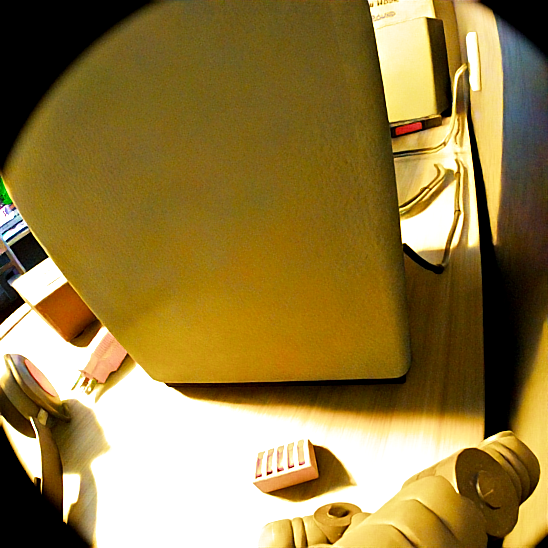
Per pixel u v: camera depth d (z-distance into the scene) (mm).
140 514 162
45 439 188
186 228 133
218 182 117
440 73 801
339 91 91
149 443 205
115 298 172
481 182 492
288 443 170
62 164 120
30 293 349
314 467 156
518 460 57
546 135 106
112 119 105
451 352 202
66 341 344
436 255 298
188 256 143
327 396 201
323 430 182
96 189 126
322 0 75
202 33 84
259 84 92
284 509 150
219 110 99
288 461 156
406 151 572
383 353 166
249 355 186
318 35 81
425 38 712
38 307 312
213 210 125
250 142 105
